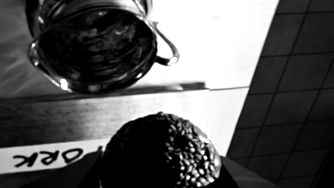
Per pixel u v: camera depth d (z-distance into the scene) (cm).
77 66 45.9
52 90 54.4
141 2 43.8
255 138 207.5
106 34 49.4
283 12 170.0
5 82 52.3
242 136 204.9
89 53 48.8
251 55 57.6
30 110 54.4
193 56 55.8
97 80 45.5
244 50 56.9
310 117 207.1
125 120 58.5
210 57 56.5
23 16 48.1
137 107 57.6
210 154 17.0
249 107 195.2
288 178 230.4
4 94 53.3
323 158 226.9
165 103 58.2
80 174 16.8
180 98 58.2
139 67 45.0
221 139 65.5
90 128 58.0
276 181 229.7
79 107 55.7
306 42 180.8
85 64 47.6
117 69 45.8
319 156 225.2
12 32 48.9
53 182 16.1
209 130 63.9
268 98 194.5
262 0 53.2
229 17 53.6
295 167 226.3
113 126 58.6
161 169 16.3
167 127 16.9
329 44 184.0
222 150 66.9
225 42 55.6
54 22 41.6
